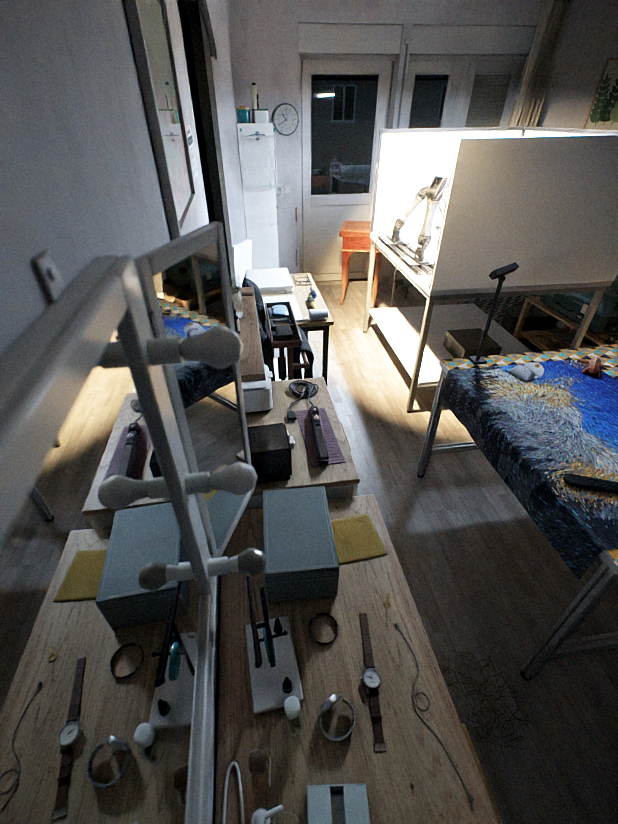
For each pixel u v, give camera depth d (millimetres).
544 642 1345
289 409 1493
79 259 342
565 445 1387
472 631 1621
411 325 3417
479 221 2049
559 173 1960
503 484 2258
